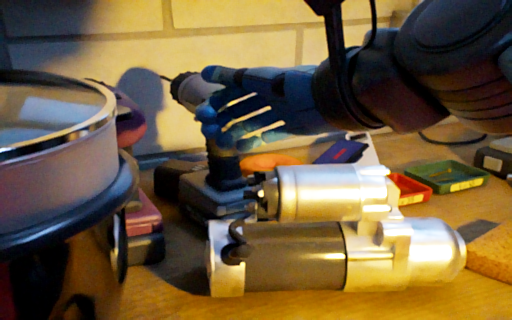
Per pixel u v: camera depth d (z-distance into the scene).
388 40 0.376
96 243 0.463
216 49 0.999
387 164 1.059
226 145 0.479
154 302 0.663
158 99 0.992
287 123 0.491
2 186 0.387
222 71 0.486
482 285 0.706
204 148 1.070
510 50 0.307
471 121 0.369
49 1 0.865
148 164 1.032
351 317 0.642
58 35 0.889
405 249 0.628
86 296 0.466
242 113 0.505
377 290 0.663
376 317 0.643
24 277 0.418
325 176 0.614
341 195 0.609
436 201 0.917
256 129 0.508
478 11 0.326
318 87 0.405
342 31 0.381
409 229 0.621
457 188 0.944
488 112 0.351
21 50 0.876
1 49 0.868
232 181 0.784
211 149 0.779
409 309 0.658
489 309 0.663
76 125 0.424
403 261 0.635
